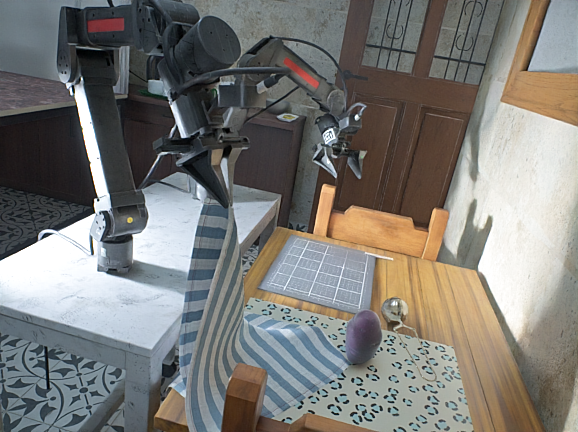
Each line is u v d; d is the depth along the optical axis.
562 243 0.747
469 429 0.604
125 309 0.694
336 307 0.842
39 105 1.834
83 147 2.799
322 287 0.906
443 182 2.644
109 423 1.428
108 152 0.737
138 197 0.758
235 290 0.613
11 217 2.684
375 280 0.979
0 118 1.659
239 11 2.733
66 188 2.924
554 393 0.667
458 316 0.888
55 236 0.880
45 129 2.810
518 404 0.669
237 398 0.439
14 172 2.964
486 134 1.369
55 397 1.489
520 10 1.291
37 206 2.890
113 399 1.260
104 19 0.647
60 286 0.723
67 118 2.754
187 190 1.256
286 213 2.943
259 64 1.084
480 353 0.780
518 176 1.019
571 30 1.063
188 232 0.996
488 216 1.177
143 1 0.565
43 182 2.944
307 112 2.856
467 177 1.493
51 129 2.802
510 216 1.016
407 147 2.603
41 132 2.823
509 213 1.026
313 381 0.644
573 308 0.667
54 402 1.469
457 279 1.050
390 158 2.653
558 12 1.057
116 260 0.779
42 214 2.791
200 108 0.554
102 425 1.201
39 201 2.970
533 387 0.735
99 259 0.783
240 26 2.762
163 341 0.657
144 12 0.554
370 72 2.495
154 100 2.552
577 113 0.752
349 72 2.505
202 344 0.562
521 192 0.980
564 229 0.750
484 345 0.805
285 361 0.673
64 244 0.856
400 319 0.797
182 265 0.852
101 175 0.735
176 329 0.707
